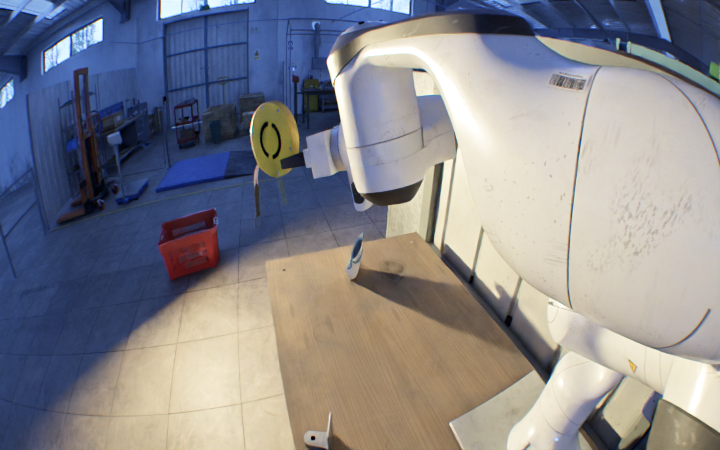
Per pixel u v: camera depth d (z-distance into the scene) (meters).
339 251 1.089
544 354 0.754
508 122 0.115
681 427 0.057
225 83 7.881
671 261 0.052
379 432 0.545
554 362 0.727
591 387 0.332
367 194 0.318
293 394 0.599
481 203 0.146
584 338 0.294
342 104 0.292
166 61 6.532
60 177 2.565
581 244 0.087
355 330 0.781
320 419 0.558
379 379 0.657
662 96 0.055
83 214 2.665
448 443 0.524
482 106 0.129
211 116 5.568
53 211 2.362
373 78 0.263
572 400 0.349
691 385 0.061
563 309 0.326
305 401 0.589
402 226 1.540
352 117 0.287
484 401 0.606
